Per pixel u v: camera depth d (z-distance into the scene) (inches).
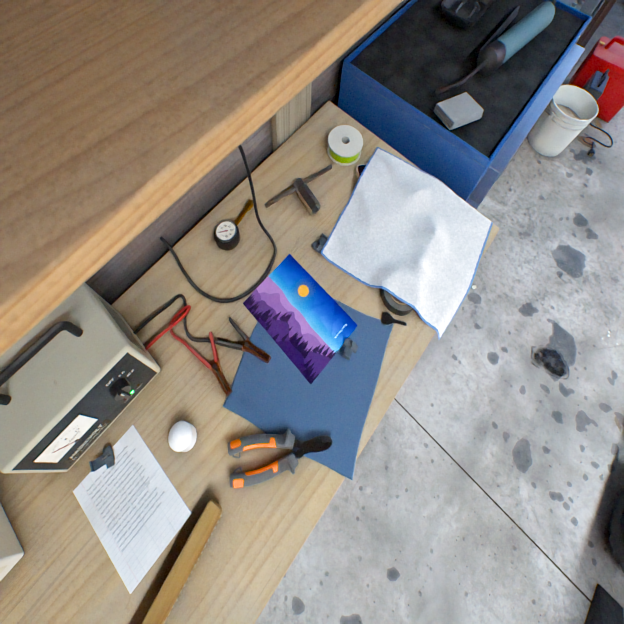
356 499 51.68
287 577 47.79
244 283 25.92
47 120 6.90
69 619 17.98
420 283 25.30
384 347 24.00
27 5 8.47
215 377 23.09
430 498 51.85
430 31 34.88
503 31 35.03
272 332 24.34
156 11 8.44
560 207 74.09
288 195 29.31
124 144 6.67
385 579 47.84
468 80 31.92
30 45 7.85
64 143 6.66
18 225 5.89
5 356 18.05
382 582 47.70
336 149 30.03
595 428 56.14
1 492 20.25
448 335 62.20
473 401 57.61
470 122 29.71
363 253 27.02
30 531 19.50
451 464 53.75
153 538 19.43
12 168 6.39
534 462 54.00
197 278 26.04
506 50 30.80
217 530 19.63
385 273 25.75
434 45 33.96
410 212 28.38
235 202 28.94
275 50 7.88
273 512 20.02
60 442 18.05
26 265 5.58
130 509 19.98
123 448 21.27
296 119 32.09
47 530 19.53
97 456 21.08
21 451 16.28
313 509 20.10
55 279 5.72
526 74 32.36
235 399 22.48
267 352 23.78
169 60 7.69
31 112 6.98
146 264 27.51
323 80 33.60
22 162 6.45
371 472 53.16
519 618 46.32
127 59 7.69
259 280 26.04
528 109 31.66
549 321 63.53
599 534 50.28
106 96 7.20
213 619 18.06
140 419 21.97
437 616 46.30
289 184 29.79
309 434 21.70
